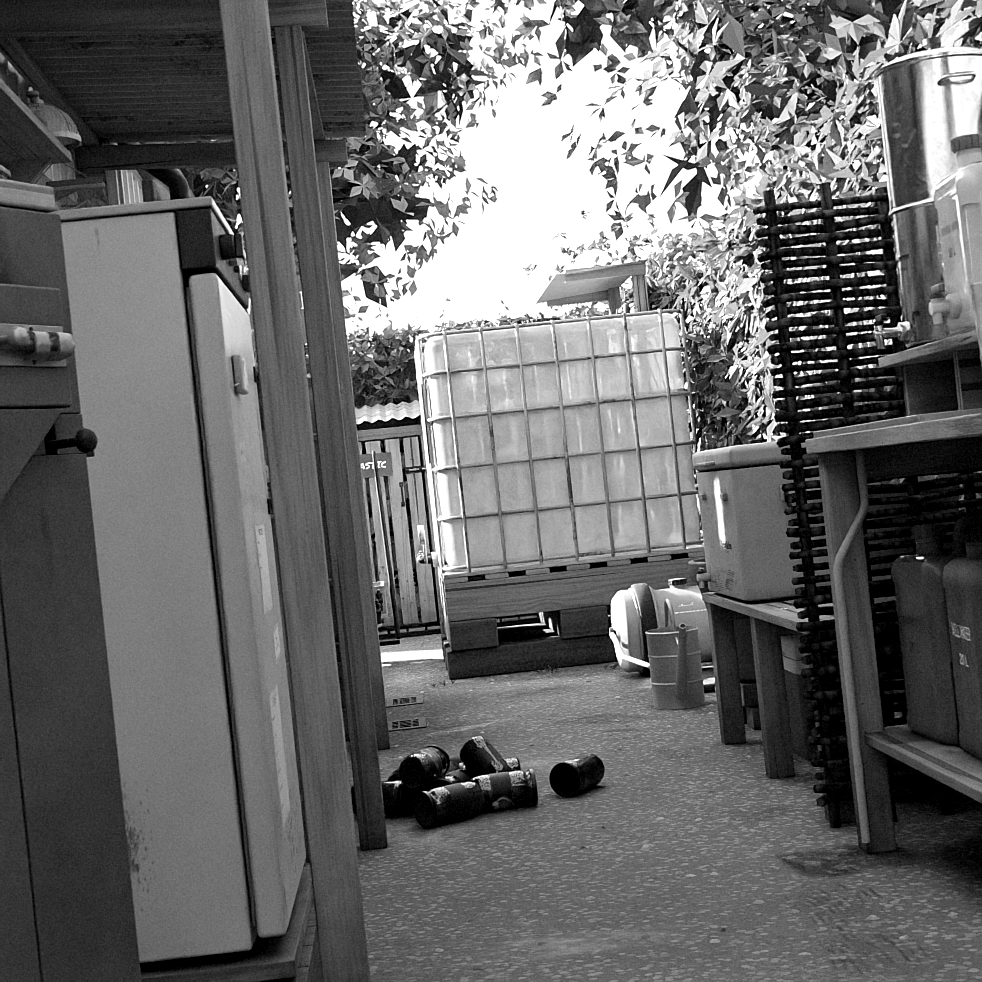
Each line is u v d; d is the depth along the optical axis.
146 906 2.363
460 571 7.462
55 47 4.416
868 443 2.961
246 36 2.285
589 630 7.335
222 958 2.393
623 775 4.528
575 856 3.612
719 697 4.864
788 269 6.002
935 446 3.373
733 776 4.350
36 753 1.420
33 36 3.920
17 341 1.354
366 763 3.904
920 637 3.176
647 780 4.421
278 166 2.286
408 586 9.809
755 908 3.036
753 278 6.551
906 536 3.647
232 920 2.369
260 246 2.284
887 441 2.847
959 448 3.376
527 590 7.342
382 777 4.919
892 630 3.625
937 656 3.116
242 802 2.384
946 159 3.119
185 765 2.366
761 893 3.137
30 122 3.460
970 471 3.636
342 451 3.904
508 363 7.364
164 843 2.364
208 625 2.369
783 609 4.084
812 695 3.622
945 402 3.341
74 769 1.459
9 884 1.380
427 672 7.752
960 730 3.029
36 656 1.431
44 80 4.633
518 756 5.042
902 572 3.231
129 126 5.331
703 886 3.235
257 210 2.284
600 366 7.384
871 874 3.192
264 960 2.377
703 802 4.051
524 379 7.367
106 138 5.504
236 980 2.361
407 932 3.124
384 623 9.800
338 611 3.902
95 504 2.362
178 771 2.366
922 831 3.504
